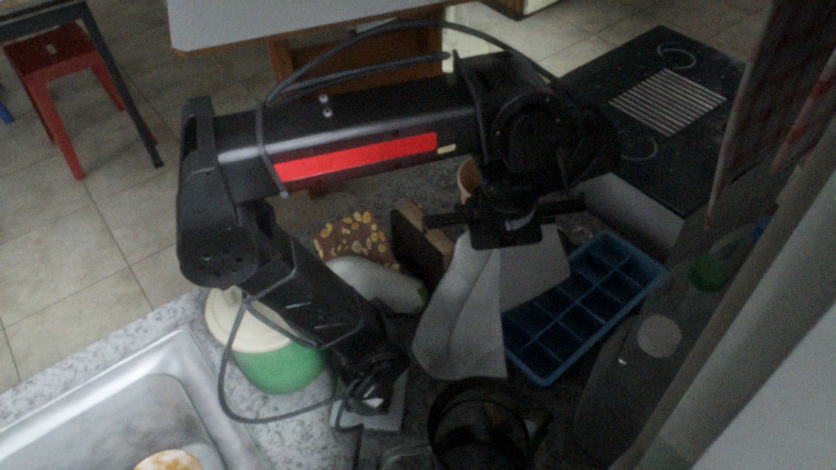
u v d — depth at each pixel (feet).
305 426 2.312
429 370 2.432
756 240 1.999
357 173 1.391
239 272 1.434
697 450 0.870
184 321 2.671
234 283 1.457
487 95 1.349
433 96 1.381
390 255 2.641
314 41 9.750
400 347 2.015
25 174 7.607
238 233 1.341
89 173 7.586
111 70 6.542
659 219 2.840
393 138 1.348
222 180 1.251
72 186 7.422
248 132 1.296
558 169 1.593
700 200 2.742
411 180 3.285
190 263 1.363
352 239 2.631
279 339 2.083
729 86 3.369
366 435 2.281
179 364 2.507
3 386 5.508
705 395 0.795
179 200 1.453
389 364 2.011
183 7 5.297
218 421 2.326
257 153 1.267
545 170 1.604
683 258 3.131
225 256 1.381
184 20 5.127
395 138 1.350
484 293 2.240
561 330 2.521
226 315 2.134
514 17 9.998
